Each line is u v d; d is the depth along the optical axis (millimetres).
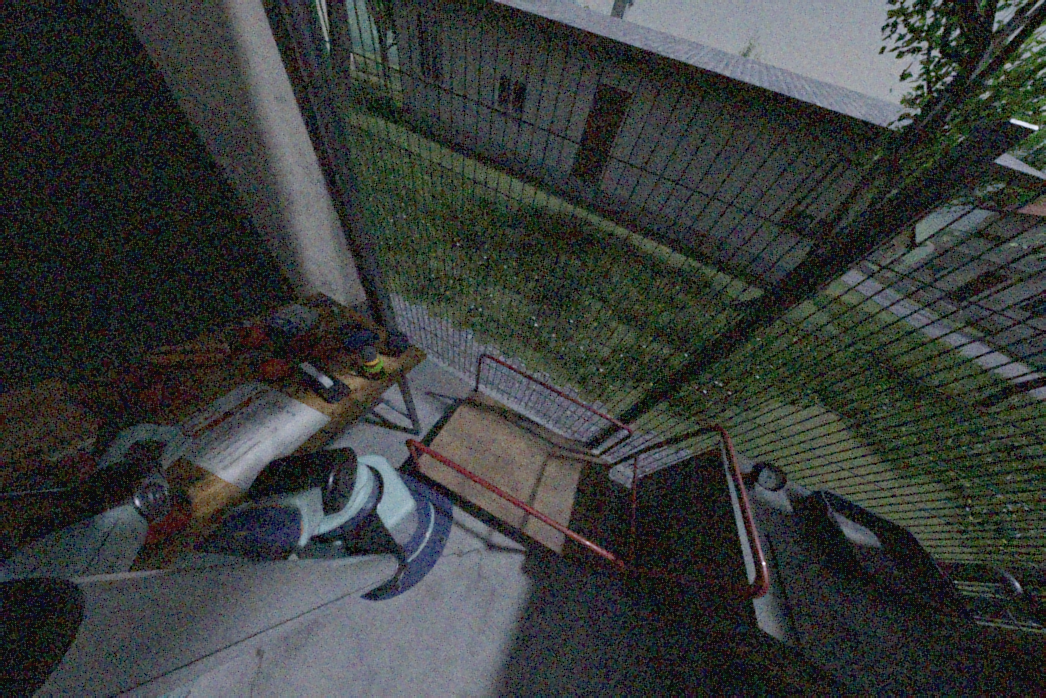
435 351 1691
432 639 911
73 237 555
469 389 1709
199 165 654
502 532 1195
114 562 242
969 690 617
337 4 5529
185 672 115
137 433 387
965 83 2352
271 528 285
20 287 525
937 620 726
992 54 2630
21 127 457
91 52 482
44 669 71
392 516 556
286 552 303
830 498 871
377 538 519
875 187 4058
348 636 865
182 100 632
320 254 1109
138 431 389
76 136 503
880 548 842
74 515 272
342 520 457
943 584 738
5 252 495
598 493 1277
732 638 766
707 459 1002
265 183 841
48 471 475
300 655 813
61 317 584
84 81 490
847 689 569
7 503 437
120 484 305
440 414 1525
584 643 1012
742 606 644
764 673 879
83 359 643
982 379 5517
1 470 430
